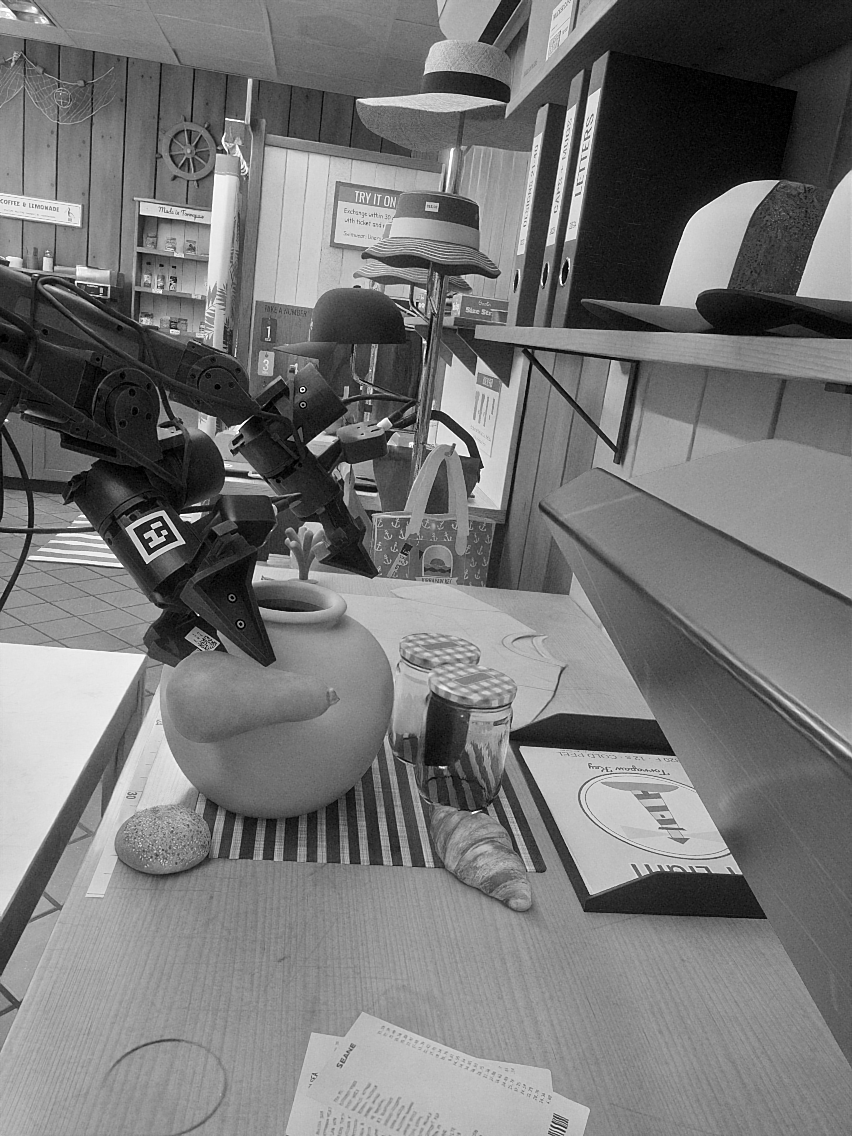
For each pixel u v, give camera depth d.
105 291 5.510
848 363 0.448
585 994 0.633
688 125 0.973
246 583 0.654
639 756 1.016
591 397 1.659
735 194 0.735
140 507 0.682
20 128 5.600
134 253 5.670
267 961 0.623
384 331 1.715
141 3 4.533
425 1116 0.515
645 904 0.731
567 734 1.025
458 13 2.753
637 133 0.965
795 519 0.175
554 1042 0.585
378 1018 0.585
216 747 0.734
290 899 0.693
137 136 5.690
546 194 1.197
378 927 0.674
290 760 0.735
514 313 1.244
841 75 0.934
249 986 0.598
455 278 1.849
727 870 0.807
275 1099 0.515
